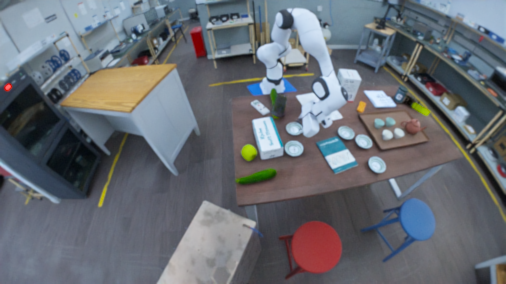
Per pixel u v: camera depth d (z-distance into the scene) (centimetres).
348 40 338.1
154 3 452.3
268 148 88.3
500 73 106.1
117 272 115.2
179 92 158.3
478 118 174.2
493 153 128.8
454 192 131.6
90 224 142.3
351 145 94.1
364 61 284.9
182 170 180.0
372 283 101.0
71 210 151.6
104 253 124.8
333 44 345.4
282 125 107.5
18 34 99.6
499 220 97.9
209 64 331.5
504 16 92.2
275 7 283.5
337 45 346.2
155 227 142.3
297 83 265.8
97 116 176.2
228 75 295.7
